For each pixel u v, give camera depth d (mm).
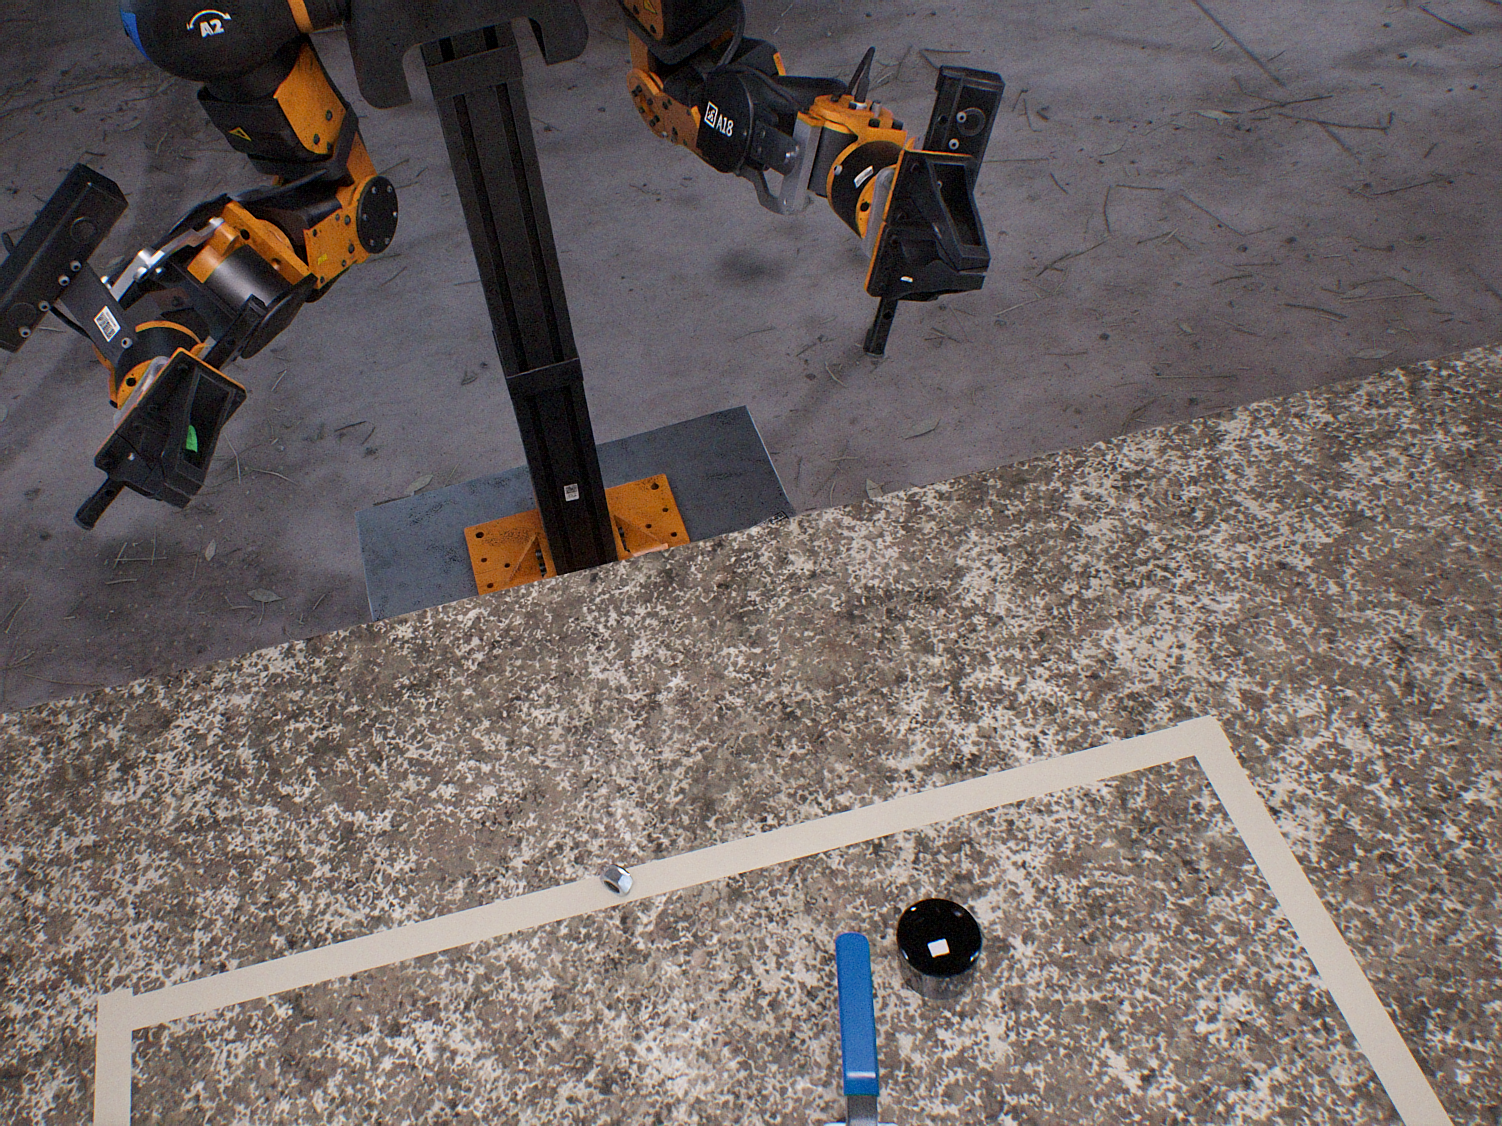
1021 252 2371
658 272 2480
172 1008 936
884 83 2729
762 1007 877
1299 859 885
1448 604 983
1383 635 975
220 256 974
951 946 838
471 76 962
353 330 2506
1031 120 2591
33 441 2448
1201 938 863
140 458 809
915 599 1053
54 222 864
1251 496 1066
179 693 1102
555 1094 862
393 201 1093
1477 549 1007
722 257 2479
